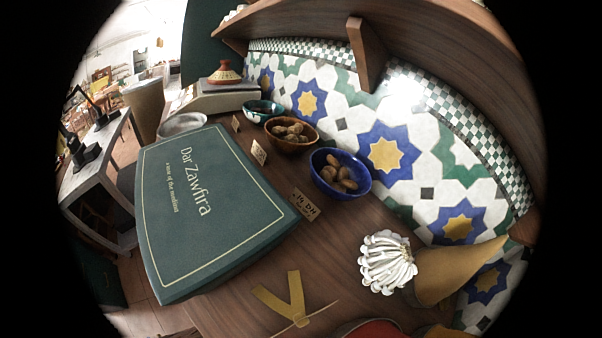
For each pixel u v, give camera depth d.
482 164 0.105
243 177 0.135
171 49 2.787
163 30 1.779
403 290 0.135
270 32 0.282
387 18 0.066
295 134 0.303
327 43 0.247
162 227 0.070
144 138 0.913
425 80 0.147
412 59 0.133
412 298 0.111
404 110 0.201
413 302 0.107
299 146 0.274
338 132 0.333
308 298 0.127
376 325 0.076
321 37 0.244
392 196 0.276
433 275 0.106
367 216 0.254
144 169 0.094
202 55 0.386
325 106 0.332
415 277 0.131
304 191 0.262
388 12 0.055
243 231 0.096
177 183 0.103
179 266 0.057
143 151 0.108
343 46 0.226
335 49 0.243
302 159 0.332
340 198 0.217
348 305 0.124
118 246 0.270
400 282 0.120
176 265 0.056
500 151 0.067
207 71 0.462
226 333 0.065
